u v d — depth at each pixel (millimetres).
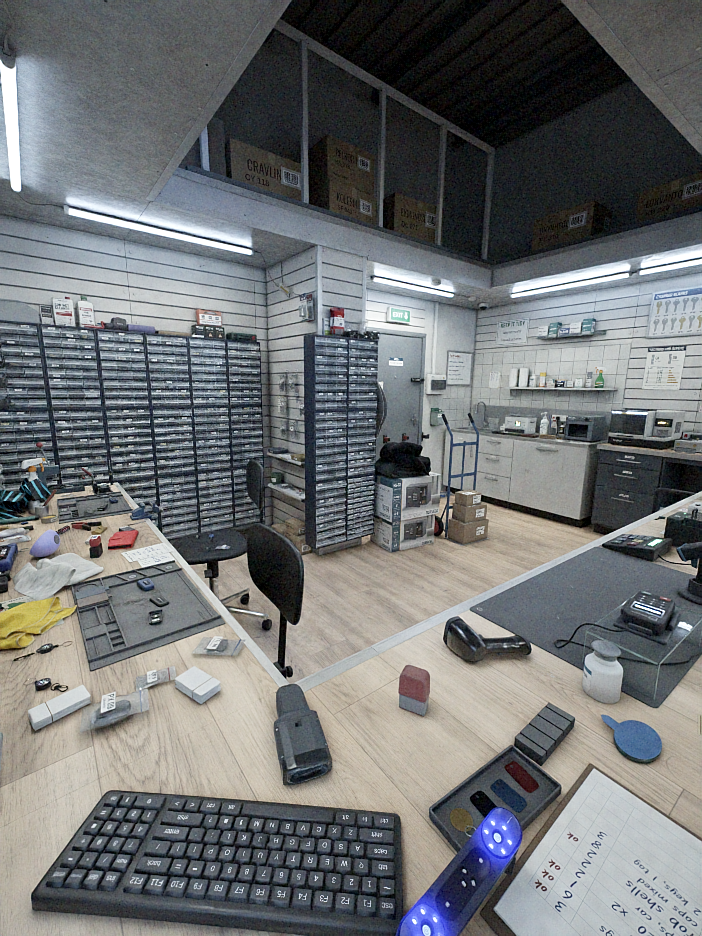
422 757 709
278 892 504
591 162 4380
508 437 4799
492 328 5446
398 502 3501
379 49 3714
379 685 872
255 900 497
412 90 4183
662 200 3370
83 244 2941
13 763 696
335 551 3622
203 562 2172
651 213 3435
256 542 1469
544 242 4135
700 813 633
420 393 5186
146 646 987
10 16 1190
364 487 3531
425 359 5154
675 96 1507
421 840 584
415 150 4577
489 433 4994
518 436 4713
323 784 660
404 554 3581
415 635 1046
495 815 534
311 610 2679
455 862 495
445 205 4973
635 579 1370
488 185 4229
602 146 4290
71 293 2950
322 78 3820
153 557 1485
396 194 3725
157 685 867
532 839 589
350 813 597
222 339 3466
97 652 959
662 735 767
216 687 840
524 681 893
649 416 3757
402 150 4473
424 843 580
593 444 4186
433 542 3848
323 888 513
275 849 553
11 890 529
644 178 4040
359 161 3470
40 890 512
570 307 4656
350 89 4002
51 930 492
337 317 3166
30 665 927
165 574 1351
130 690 853
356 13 3337
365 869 529
